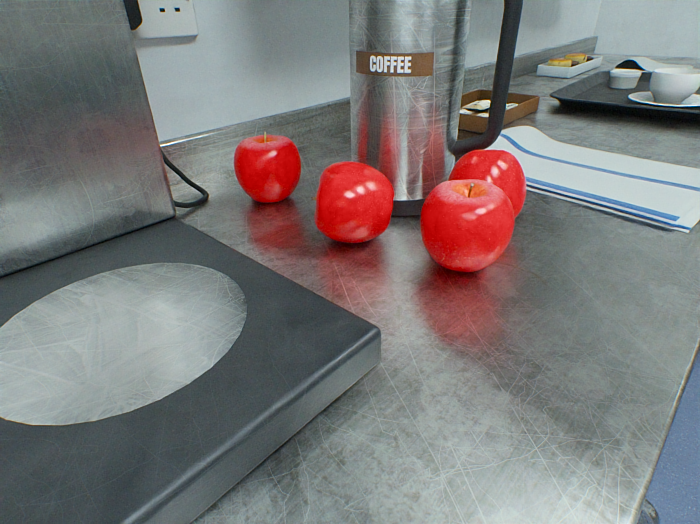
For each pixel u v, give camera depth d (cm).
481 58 121.7
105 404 24.7
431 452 26.9
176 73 62.8
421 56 45.7
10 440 23.0
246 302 32.6
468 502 24.3
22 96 33.0
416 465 26.1
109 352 28.3
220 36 65.7
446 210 39.5
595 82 123.1
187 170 66.4
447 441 27.5
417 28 44.4
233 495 24.8
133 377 26.4
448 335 35.9
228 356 27.8
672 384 31.2
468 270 42.2
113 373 26.7
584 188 59.4
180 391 25.4
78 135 36.4
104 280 35.4
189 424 23.5
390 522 23.4
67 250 38.7
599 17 174.0
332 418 29.1
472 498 24.4
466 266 41.5
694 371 154.7
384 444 27.4
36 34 32.5
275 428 24.6
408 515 23.7
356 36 47.9
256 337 29.2
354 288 41.8
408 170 51.9
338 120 86.2
